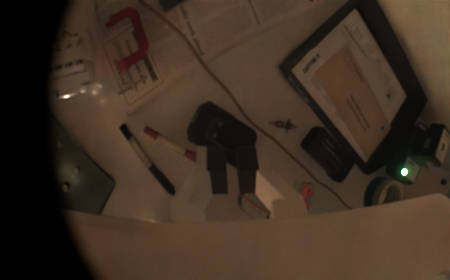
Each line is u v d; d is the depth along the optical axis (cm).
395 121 71.3
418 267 9.1
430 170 89.4
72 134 23.4
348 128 59.9
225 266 7.2
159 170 34.5
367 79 62.8
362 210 10.8
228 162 39.1
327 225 9.7
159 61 33.7
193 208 9.1
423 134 70.3
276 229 8.9
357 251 9.1
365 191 66.3
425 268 9.1
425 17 55.0
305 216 9.9
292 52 50.3
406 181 71.0
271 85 47.9
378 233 10.0
